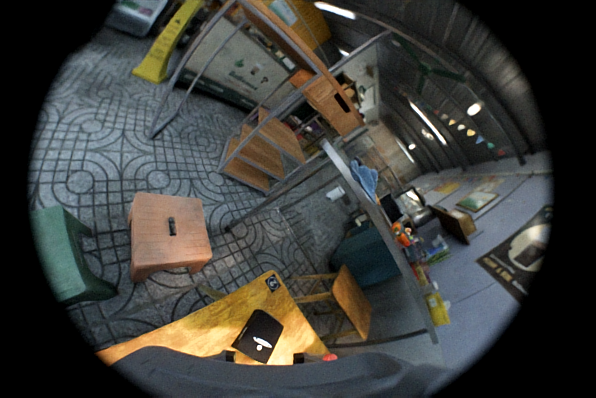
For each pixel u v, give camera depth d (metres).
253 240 0.936
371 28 1.731
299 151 1.157
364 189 0.439
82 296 0.108
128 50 0.755
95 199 0.349
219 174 1.048
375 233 1.327
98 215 0.339
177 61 1.111
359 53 1.562
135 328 0.233
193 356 0.060
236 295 0.222
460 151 2.091
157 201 0.383
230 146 1.236
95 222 0.318
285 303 0.279
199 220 0.469
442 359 0.211
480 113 1.115
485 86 0.759
